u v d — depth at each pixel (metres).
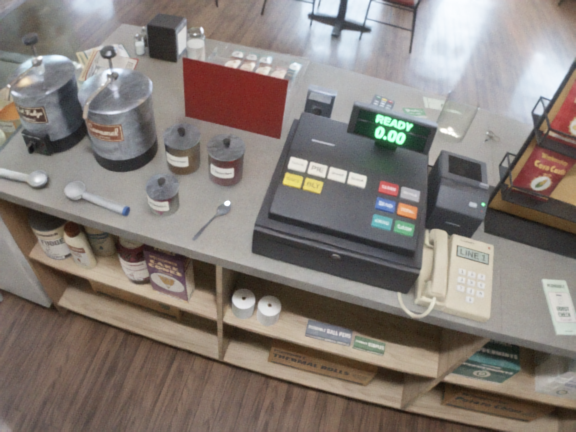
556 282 1.187
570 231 1.299
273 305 1.452
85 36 3.323
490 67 3.660
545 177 1.118
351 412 1.820
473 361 1.331
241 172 1.285
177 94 1.515
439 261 1.098
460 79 3.460
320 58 3.389
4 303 1.933
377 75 3.333
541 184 1.139
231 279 1.434
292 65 1.648
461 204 1.181
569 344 1.075
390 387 1.781
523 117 3.259
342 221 1.066
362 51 3.526
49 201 1.189
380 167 1.128
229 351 1.813
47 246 1.486
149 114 1.195
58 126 1.228
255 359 1.804
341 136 1.184
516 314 1.120
